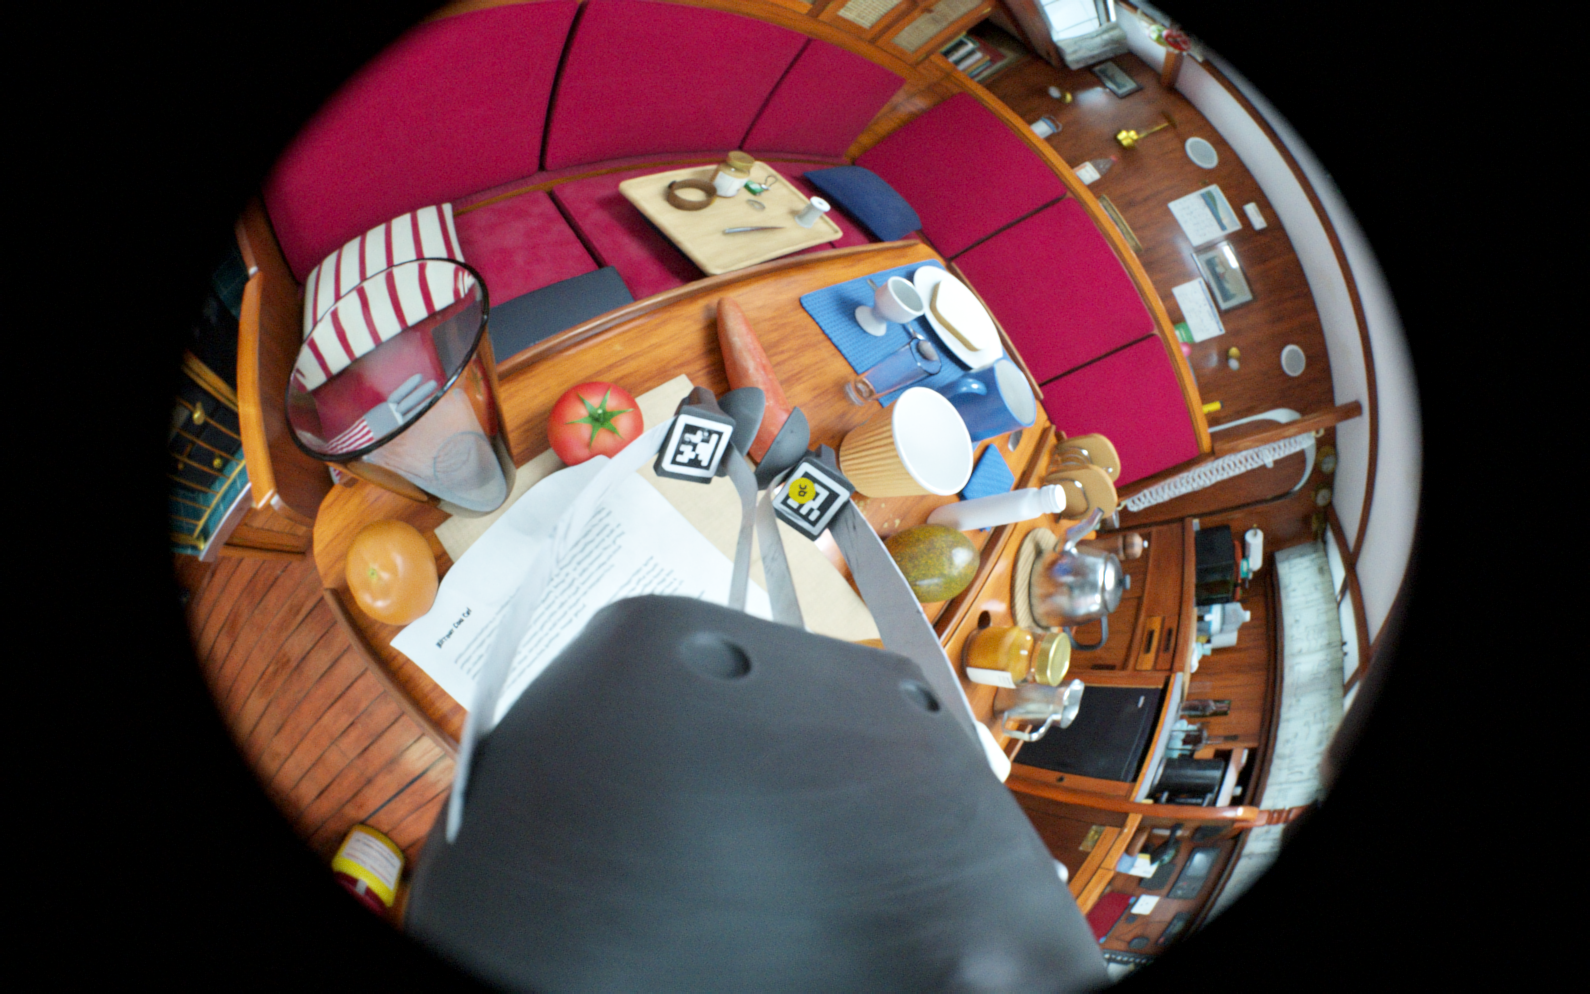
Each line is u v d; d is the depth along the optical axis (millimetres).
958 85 716
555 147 444
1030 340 1182
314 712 267
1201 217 610
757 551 277
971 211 1015
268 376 129
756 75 498
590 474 206
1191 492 1457
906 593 85
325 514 120
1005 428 354
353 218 203
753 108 630
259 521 203
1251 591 1078
